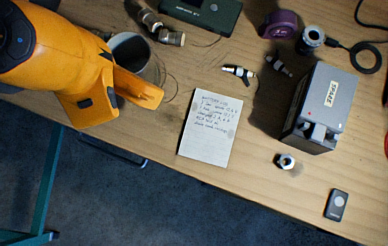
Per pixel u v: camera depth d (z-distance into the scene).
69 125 0.654
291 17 0.636
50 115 0.656
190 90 0.674
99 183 1.419
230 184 0.640
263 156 0.652
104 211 1.397
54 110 0.658
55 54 0.297
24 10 0.269
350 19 0.716
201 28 0.701
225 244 1.385
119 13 0.703
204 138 0.650
